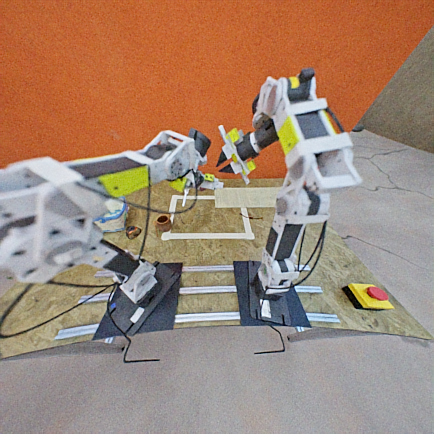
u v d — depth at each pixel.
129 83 0.788
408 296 1.524
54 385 1.104
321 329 0.882
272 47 0.741
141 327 0.489
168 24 0.685
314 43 0.753
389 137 3.868
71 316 0.536
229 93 0.824
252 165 0.509
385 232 2.008
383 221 2.132
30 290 0.592
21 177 0.225
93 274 0.623
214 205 0.924
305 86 0.328
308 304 0.572
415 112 3.566
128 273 0.373
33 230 0.218
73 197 0.212
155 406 1.029
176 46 0.717
